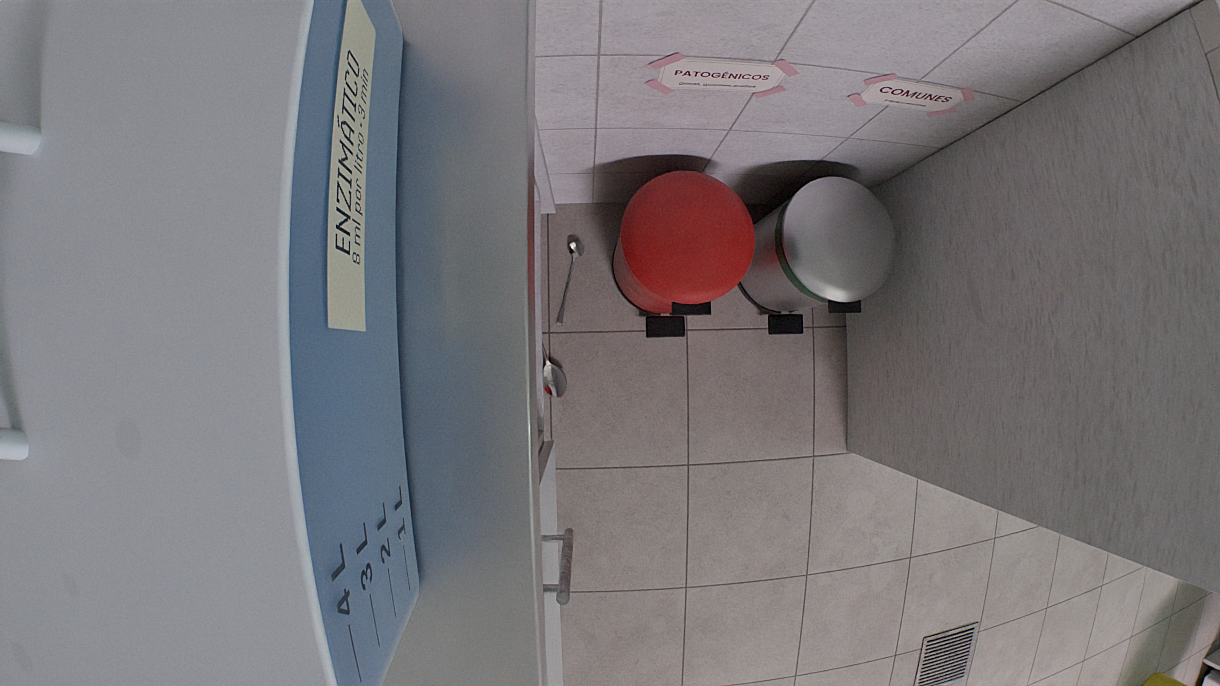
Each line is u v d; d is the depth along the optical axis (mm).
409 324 200
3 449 82
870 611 1067
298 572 89
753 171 893
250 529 89
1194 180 280
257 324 91
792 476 1084
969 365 675
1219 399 262
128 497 90
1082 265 446
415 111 204
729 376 1095
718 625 1069
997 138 575
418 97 204
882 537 1076
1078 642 1050
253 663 88
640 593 1074
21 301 92
